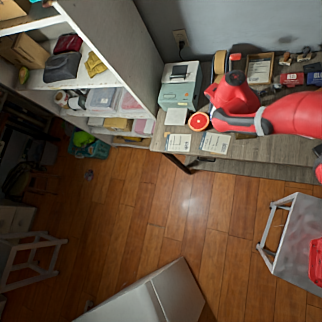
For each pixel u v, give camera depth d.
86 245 2.188
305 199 0.863
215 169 1.705
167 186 2.027
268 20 0.913
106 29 0.780
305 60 0.996
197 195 1.894
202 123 1.069
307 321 1.393
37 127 2.742
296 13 0.859
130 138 2.064
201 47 1.143
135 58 0.985
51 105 1.543
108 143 2.227
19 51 1.082
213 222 1.781
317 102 0.437
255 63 1.081
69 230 2.322
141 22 0.997
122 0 0.846
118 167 2.303
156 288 1.098
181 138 1.137
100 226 2.186
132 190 2.159
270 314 1.475
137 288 1.013
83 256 2.166
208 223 1.794
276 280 1.514
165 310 1.053
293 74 0.987
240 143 1.012
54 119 2.935
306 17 0.867
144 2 0.949
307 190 1.592
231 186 1.806
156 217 1.983
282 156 0.928
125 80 0.931
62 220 2.397
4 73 1.231
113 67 0.843
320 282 0.769
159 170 2.105
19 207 2.335
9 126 2.570
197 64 1.070
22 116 2.537
